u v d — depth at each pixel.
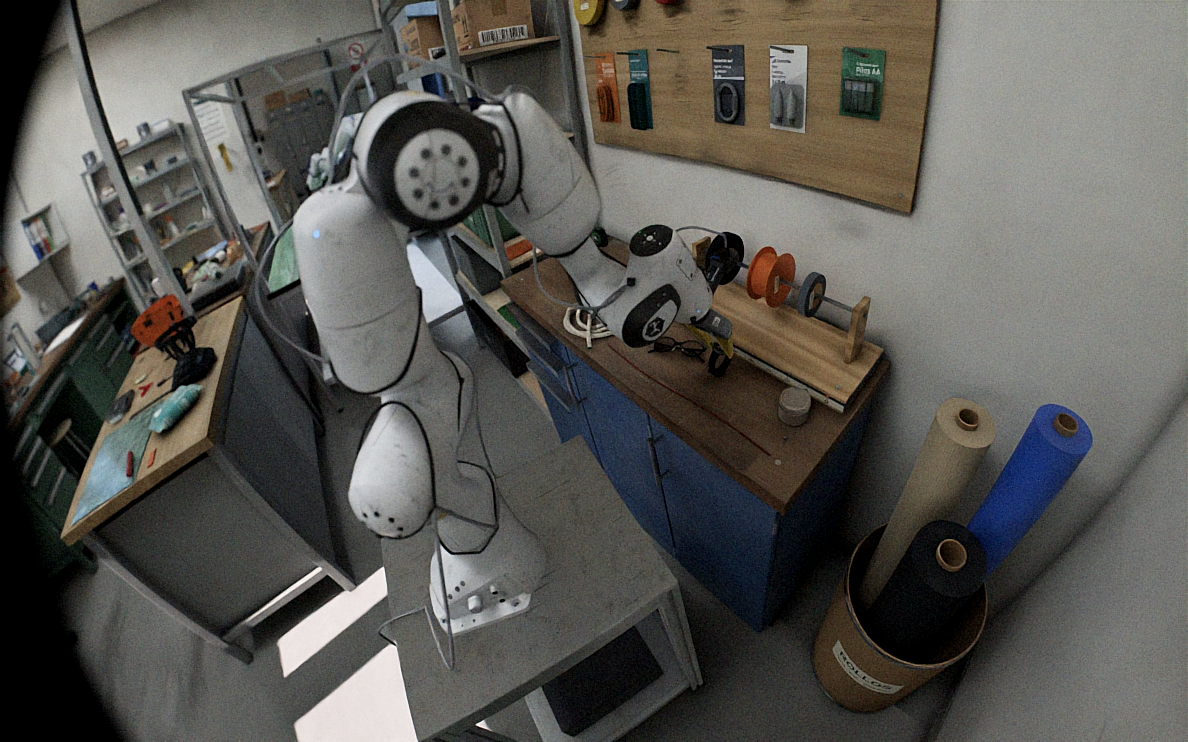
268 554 0.995
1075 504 0.731
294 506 1.125
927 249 0.790
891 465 1.096
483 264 1.944
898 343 0.930
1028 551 0.861
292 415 1.539
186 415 0.818
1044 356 0.690
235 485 0.884
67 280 1.601
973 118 0.624
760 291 0.965
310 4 2.758
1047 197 0.588
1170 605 0.328
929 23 0.588
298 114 5.571
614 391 1.030
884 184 0.781
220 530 0.852
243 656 0.898
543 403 1.960
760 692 1.064
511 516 0.592
